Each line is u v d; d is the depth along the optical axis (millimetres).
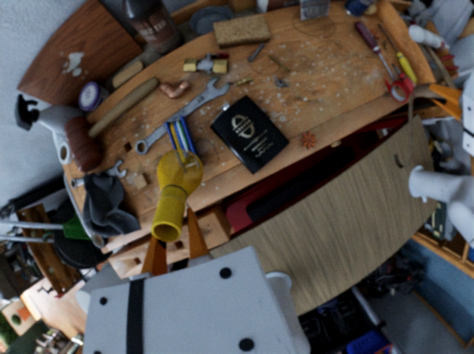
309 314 1258
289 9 290
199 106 340
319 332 1022
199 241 134
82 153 309
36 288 1865
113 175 375
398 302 980
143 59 377
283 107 335
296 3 286
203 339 58
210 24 350
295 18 295
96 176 352
